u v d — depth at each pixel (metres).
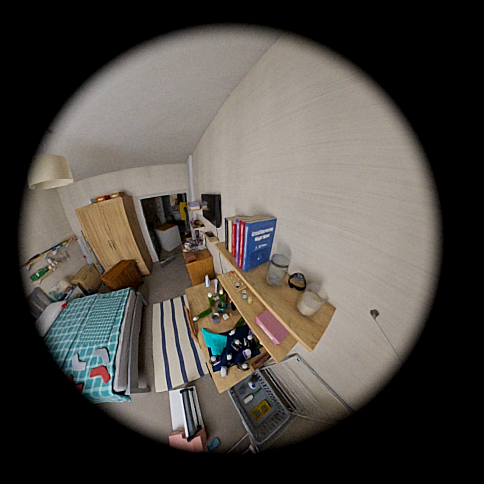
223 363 0.546
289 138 0.286
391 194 0.101
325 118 0.160
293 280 0.413
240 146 0.534
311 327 0.226
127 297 1.105
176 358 0.891
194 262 1.549
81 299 0.788
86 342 0.414
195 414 0.371
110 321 0.731
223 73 0.262
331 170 0.214
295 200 0.357
